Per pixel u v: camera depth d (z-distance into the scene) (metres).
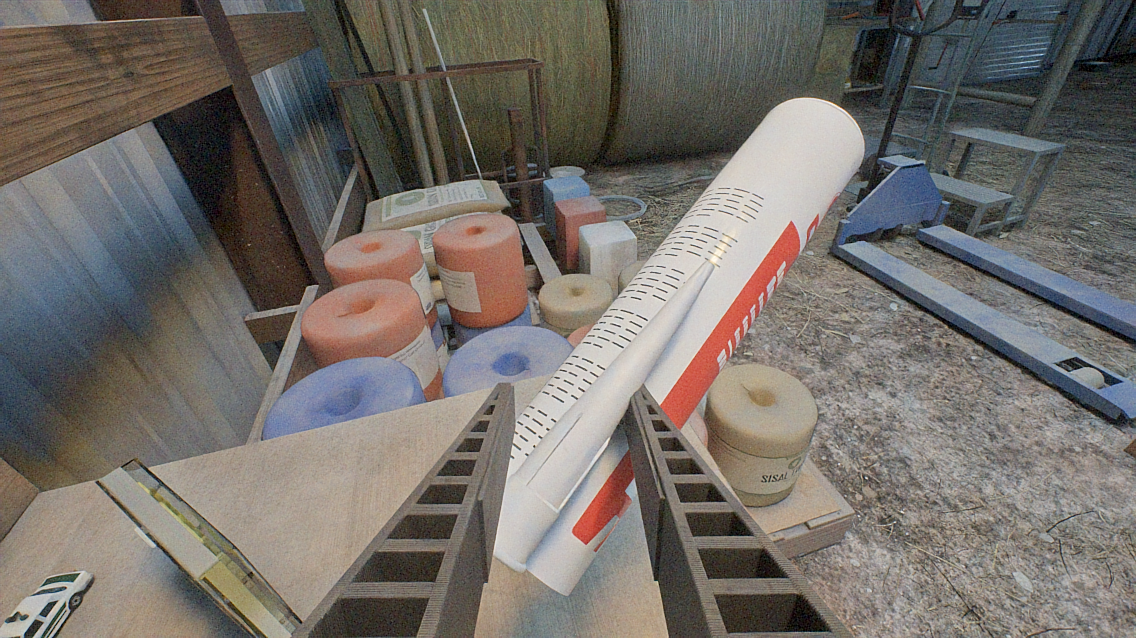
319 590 0.346
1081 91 5.347
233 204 1.318
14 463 0.640
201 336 1.131
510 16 2.749
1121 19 6.429
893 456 1.424
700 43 3.084
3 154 0.500
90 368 0.799
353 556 0.367
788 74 3.392
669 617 0.086
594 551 0.144
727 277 0.166
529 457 0.126
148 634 0.328
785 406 1.069
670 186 3.468
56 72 0.594
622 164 3.970
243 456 0.455
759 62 3.270
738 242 0.171
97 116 0.650
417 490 0.090
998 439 1.455
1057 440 1.441
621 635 0.312
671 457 0.102
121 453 0.820
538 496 0.118
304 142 2.287
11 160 0.508
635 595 0.332
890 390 1.651
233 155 1.255
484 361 0.836
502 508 0.117
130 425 0.853
